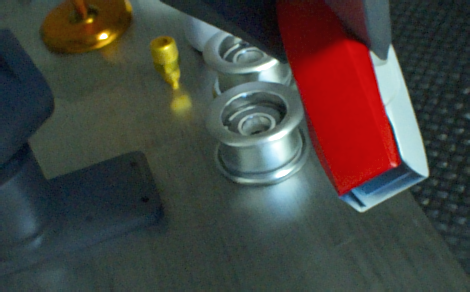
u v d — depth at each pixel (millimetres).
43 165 639
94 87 704
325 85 353
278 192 571
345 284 502
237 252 537
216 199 577
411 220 530
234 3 383
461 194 1757
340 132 340
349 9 339
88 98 694
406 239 520
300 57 368
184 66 703
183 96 672
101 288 535
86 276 545
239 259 532
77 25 760
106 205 577
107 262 551
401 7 2313
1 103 480
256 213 560
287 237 539
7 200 528
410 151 338
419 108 1984
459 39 2157
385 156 326
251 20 392
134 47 739
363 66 352
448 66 2083
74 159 637
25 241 552
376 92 343
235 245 542
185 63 706
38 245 555
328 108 348
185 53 717
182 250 547
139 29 759
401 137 337
